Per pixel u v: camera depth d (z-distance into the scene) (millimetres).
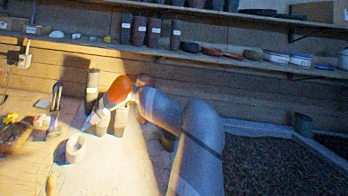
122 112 729
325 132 976
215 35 1079
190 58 806
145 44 1042
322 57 1054
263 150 827
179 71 1041
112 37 1089
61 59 1061
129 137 742
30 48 1071
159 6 852
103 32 1093
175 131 453
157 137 763
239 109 1014
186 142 356
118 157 629
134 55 1076
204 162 313
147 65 1048
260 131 928
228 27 1083
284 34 1071
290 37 1055
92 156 619
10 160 564
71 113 867
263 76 1040
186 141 357
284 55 863
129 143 706
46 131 686
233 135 920
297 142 895
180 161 340
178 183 310
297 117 938
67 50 1087
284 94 1020
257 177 653
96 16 1104
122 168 585
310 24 831
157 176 570
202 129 353
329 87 1016
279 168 734
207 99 1028
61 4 1116
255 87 1024
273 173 693
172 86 1033
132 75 1044
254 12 901
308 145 845
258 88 1023
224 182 604
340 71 897
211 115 376
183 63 1066
